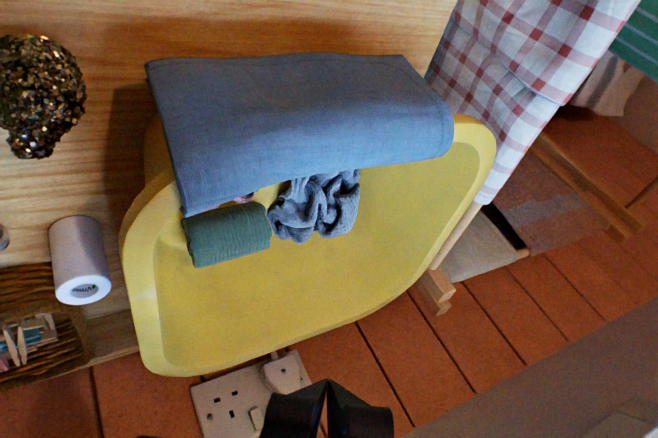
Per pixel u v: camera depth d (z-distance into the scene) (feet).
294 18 1.179
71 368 1.565
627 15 1.070
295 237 1.792
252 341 1.599
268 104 0.852
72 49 0.981
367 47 1.371
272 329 1.649
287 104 0.865
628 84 4.255
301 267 1.841
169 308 1.451
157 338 1.185
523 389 2.063
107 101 1.110
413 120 0.967
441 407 1.993
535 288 2.708
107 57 1.029
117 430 1.596
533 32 1.226
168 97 0.812
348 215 1.726
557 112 4.729
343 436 0.701
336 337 2.100
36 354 1.549
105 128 1.163
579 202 2.884
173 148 0.770
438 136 1.004
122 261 0.893
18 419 1.542
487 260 2.276
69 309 1.322
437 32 1.462
